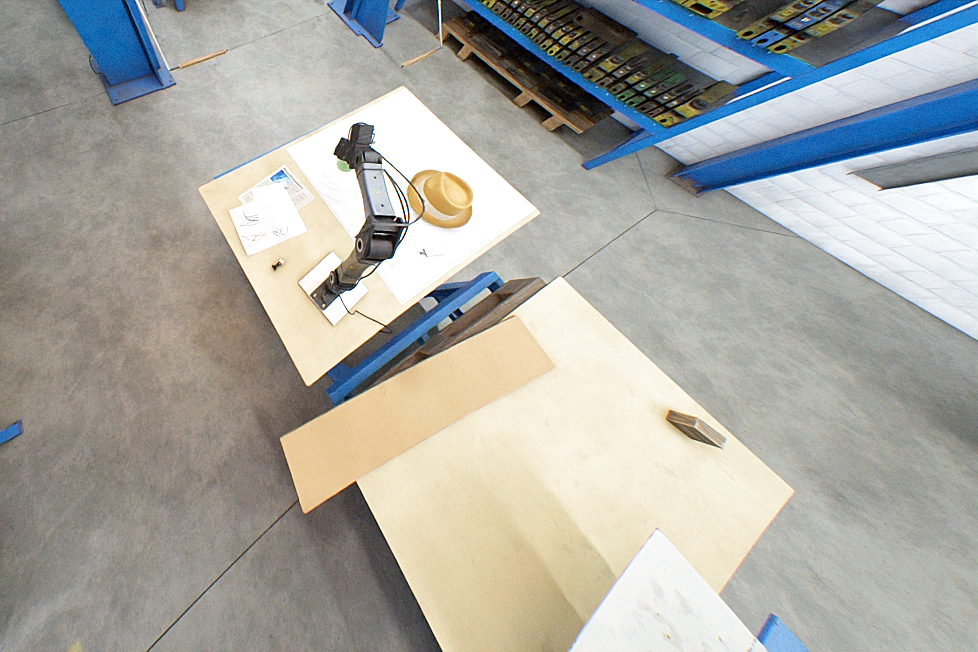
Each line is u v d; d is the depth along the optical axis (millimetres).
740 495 1016
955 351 1912
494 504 956
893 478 1650
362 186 701
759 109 2047
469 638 850
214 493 1430
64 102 2358
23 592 1302
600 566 924
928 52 1677
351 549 1383
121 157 2175
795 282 2027
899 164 1801
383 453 976
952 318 1956
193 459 1474
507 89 2656
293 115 2431
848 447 1686
